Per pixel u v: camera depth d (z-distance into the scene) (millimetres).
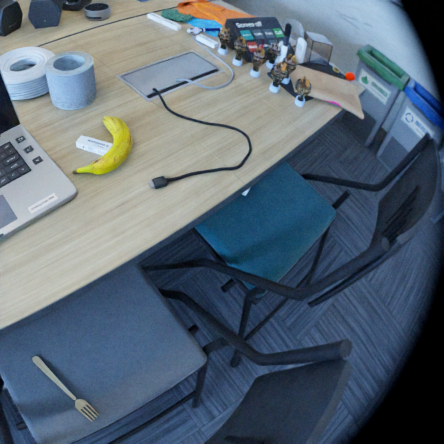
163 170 567
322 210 768
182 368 590
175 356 609
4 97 622
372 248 315
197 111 656
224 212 811
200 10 979
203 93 693
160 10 1013
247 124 620
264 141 587
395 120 1170
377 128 1326
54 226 520
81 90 657
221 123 628
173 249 1269
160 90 714
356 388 746
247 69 748
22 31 988
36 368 623
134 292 712
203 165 565
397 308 881
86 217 524
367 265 336
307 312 1007
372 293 969
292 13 1710
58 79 634
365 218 1198
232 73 730
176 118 647
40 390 592
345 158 1443
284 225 761
